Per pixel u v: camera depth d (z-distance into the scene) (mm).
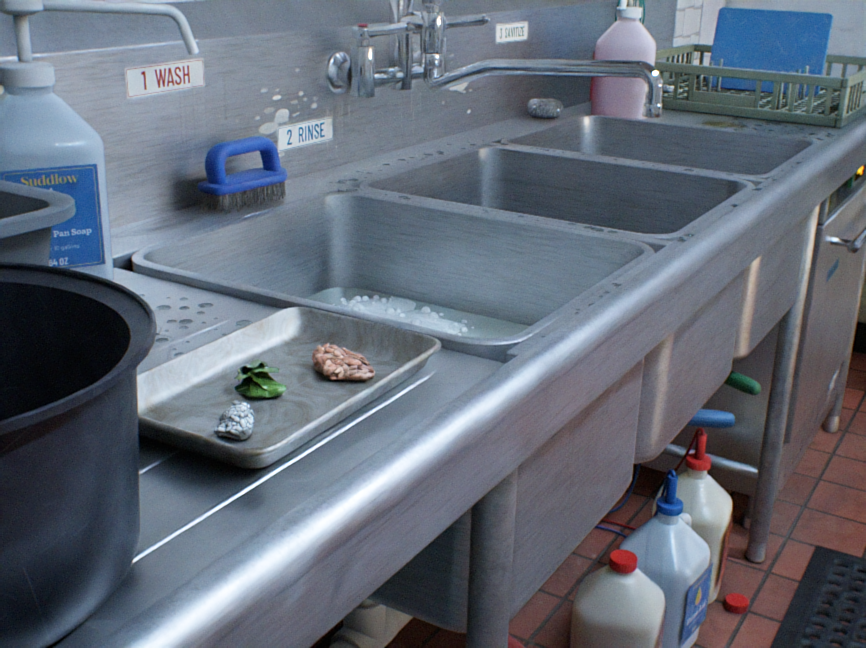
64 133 989
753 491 2291
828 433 2836
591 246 1280
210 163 1303
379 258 1449
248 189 1337
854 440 2800
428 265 1411
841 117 2131
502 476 804
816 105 2350
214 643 530
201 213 1318
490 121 2006
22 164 1117
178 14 1055
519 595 1053
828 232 2110
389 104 1697
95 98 1184
